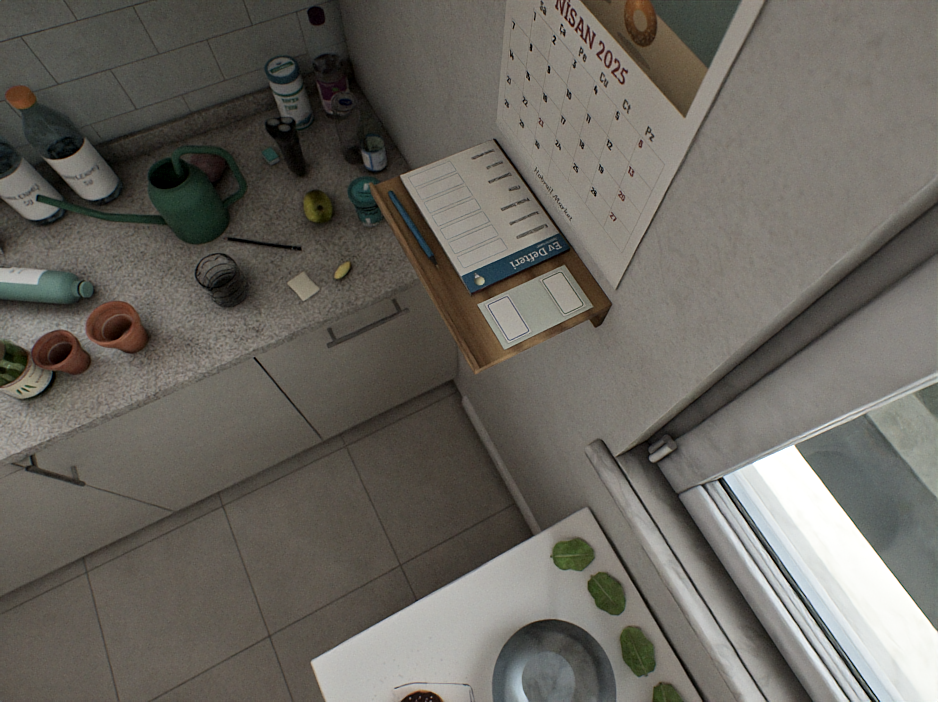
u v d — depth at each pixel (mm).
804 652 742
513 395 1361
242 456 1622
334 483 1908
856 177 347
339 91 1279
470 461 1948
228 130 1335
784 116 374
